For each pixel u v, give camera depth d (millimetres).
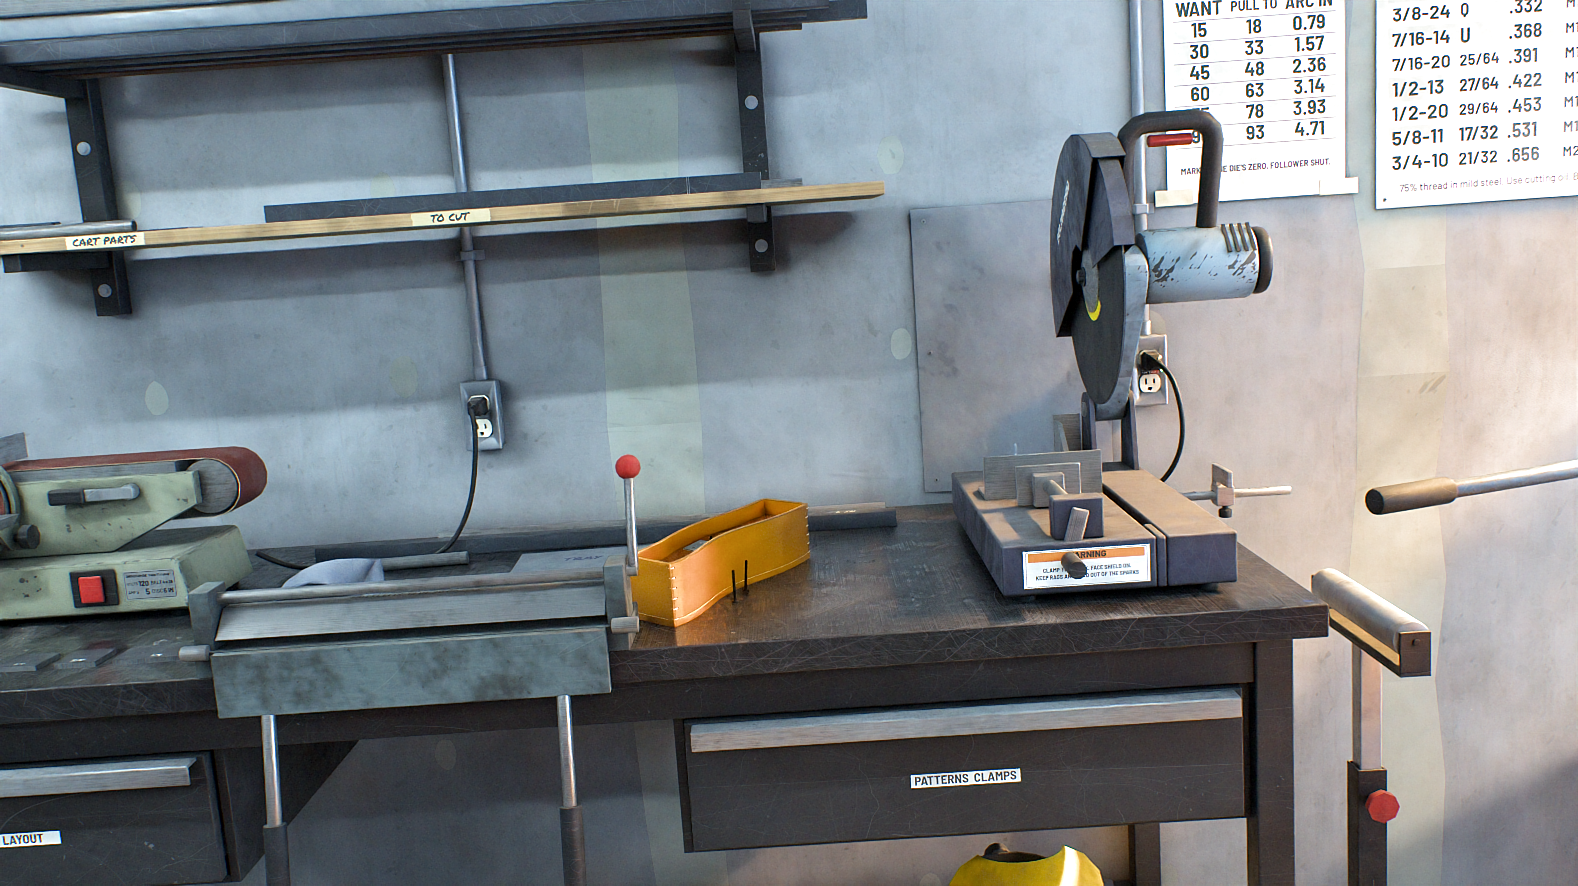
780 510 1958
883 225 2183
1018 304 2195
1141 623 1558
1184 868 2356
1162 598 1620
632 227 2183
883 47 2139
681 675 1568
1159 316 2205
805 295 2201
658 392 2225
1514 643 2291
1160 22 2132
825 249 2189
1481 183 2165
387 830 2347
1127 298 1875
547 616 1559
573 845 1547
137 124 2160
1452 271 2193
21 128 2161
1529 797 2334
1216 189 1864
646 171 2169
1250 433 2235
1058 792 1624
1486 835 2345
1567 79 2139
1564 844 2347
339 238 2187
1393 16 2124
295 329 2211
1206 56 2134
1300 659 2296
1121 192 1717
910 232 2184
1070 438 2088
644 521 2196
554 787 2334
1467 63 2136
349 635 1592
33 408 2232
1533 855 2351
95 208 2136
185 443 2240
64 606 1840
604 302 2203
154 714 1612
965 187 2173
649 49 2140
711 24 1983
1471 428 2233
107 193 2145
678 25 1946
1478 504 2253
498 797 2337
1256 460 2242
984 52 2140
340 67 2145
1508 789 2332
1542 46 2131
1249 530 2261
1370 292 2198
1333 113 2147
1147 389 2182
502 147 2164
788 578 1832
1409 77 2139
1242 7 2122
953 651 1563
